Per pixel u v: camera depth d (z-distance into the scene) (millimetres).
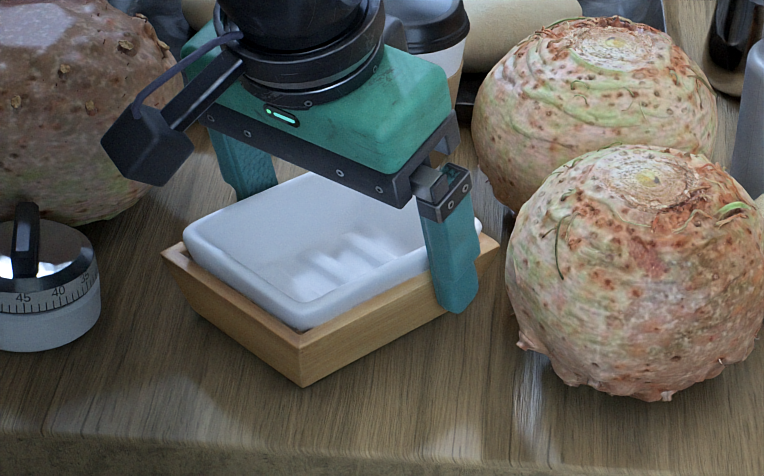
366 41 827
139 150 800
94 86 933
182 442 869
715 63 1162
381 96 840
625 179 890
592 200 880
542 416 907
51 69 930
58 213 952
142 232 996
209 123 897
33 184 935
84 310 913
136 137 801
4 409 874
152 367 908
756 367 954
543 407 912
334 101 840
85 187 943
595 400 920
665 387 900
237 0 812
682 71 993
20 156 926
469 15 1130
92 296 917
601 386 911
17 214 912
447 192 868
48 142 926
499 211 1043
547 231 882
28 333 899
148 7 1180
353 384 912
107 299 947
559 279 874
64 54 935
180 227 1002
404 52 859
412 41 981
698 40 1223
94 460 871
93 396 887
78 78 930
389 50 859
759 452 901
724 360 902
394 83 845
